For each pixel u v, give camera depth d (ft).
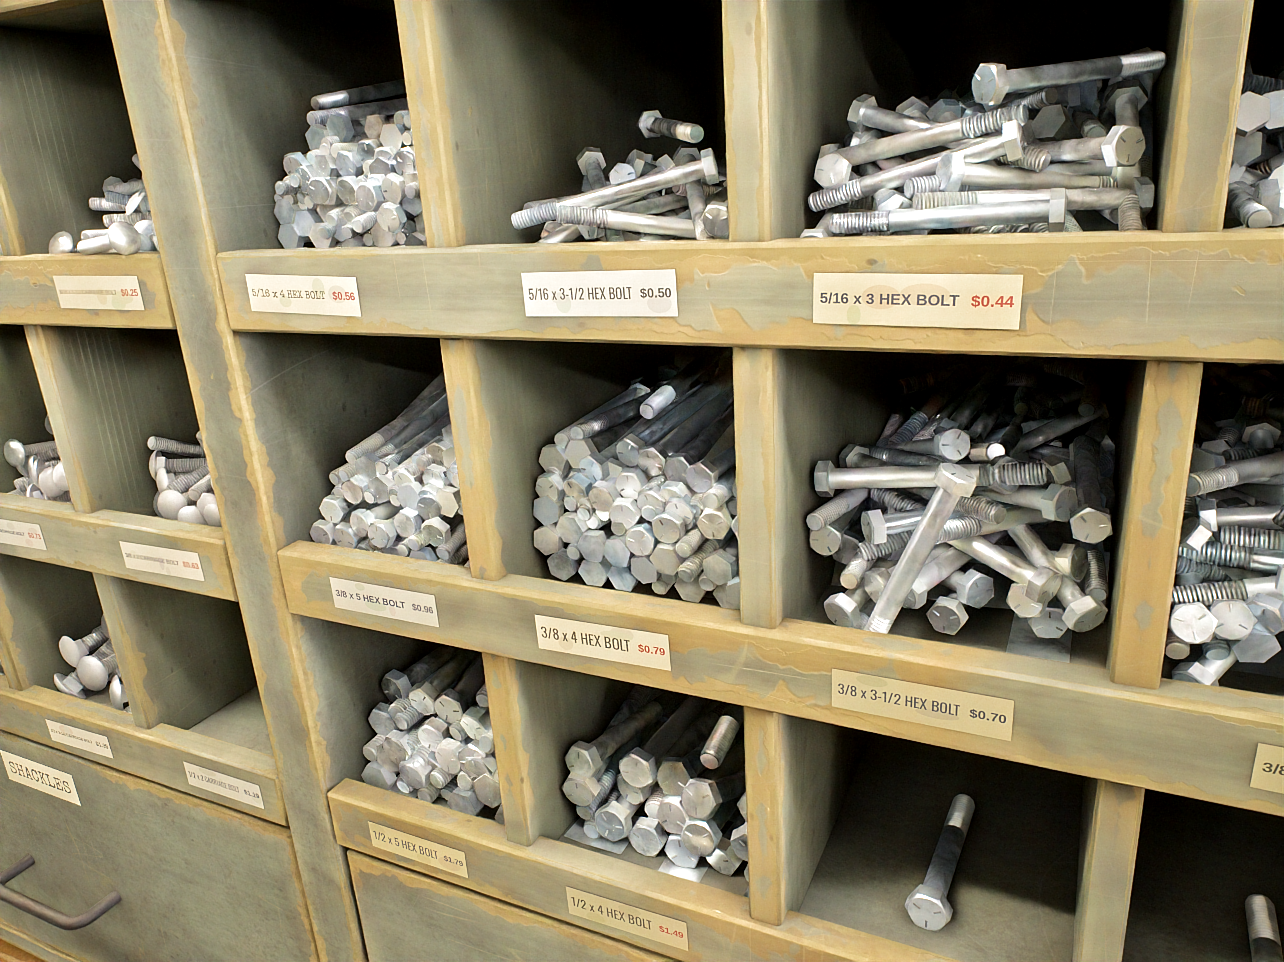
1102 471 1.569
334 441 1.787
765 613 1.287
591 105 1.627
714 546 1.480
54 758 2.316
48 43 1.772
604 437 1.589
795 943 1.439
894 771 1.897
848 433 1.574
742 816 1.700
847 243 1.068
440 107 1.268
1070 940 1.475
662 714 1.915
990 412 1.704
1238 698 1.071
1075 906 1.533
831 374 1.438
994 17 1.839
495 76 1.373
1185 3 0.941
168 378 2.065
